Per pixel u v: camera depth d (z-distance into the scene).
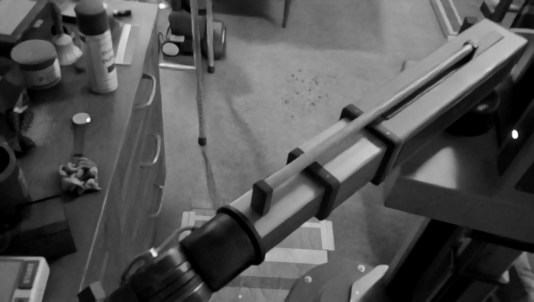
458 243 1.123
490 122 0.948
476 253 0.998
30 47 1.143
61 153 1.042
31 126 1.083
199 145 2.256
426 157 0.868
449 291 1.138
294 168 0.572
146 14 1.419
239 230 0.553
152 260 0.518
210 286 0.536
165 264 0.508
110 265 1.118
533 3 1.914
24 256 0.875
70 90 1.173
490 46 0.841
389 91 0.733
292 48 2.844
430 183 0.828
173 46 2.614
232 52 2.756
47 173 1.003
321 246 1.954
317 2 3.214
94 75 1.138
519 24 1.986
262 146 2.295
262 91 2.560
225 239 0.543
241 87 2.563
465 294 1.132
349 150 0.652
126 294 0.538
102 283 1.057
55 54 1.144
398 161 0.724
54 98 1.149
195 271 0.529
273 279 1.835
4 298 0.768
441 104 0.725
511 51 0.842
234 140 2.301
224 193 2.086
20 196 0.880
